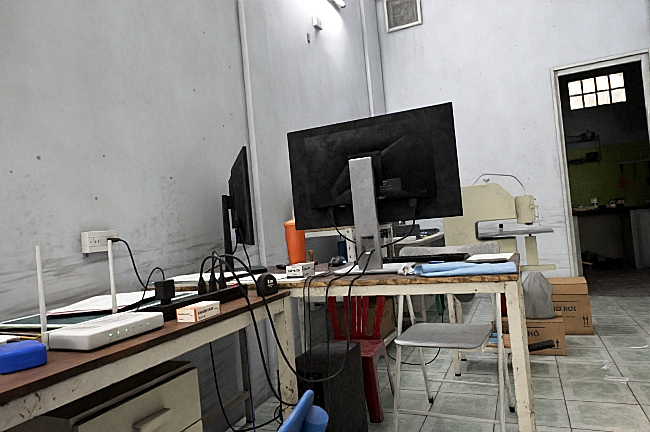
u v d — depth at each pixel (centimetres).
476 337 177.0
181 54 210.1
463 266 129.4
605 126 639.7
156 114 191.8
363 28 479.3
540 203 458.2
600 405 205.0
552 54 451.9
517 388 117.5
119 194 170.2
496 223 475.4
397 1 512.4
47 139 146.1
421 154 148.5
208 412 204.2
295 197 169.7
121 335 88.7
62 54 153.9
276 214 269.0
